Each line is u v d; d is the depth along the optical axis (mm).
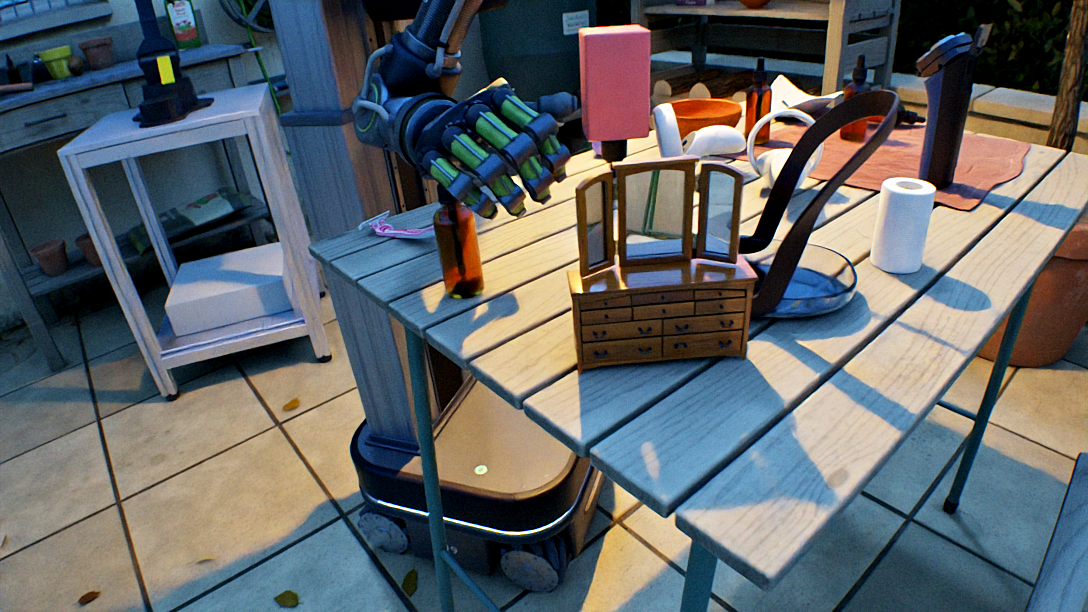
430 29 499
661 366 444
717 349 436
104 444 1544
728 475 349
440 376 1119
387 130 516
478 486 998
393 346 970
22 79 1728
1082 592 506
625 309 416
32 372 1883
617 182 402
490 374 453
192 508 1329
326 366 1788
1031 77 1998
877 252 539
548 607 1069
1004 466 1235
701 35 2440
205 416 1620
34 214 2110
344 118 791
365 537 1234
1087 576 519
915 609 988
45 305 2142
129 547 1238
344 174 833
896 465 1279
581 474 1068
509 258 624
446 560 877
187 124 1393
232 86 1957
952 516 1144
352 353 1010
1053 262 1310
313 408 1621
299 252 1629
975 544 1082
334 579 1149
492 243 660
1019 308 881
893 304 491
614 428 397
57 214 2163
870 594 1025
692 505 333
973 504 1162
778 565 295
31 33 1906
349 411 1595
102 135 1399
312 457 1454
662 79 2411
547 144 408
